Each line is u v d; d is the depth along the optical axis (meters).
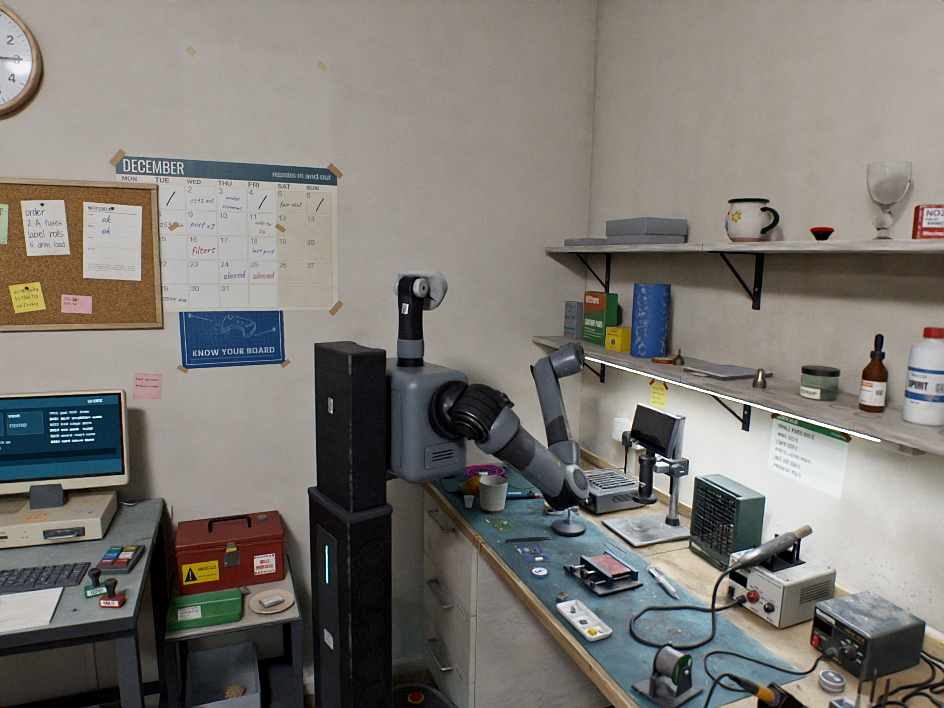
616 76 2.094
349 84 1.905
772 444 1.537
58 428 1.594
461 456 1.423
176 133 1.748
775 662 1.126
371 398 1.319
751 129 1.563
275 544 1.811
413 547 2.210
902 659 1.087
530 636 1.846
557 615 1.277
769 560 1.305
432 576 2.091
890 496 1.254
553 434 1.509
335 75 1.886
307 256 1.932
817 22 1.367
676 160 1.832
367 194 1.975
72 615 1.221
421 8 1.953
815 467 1.421
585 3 2.159
